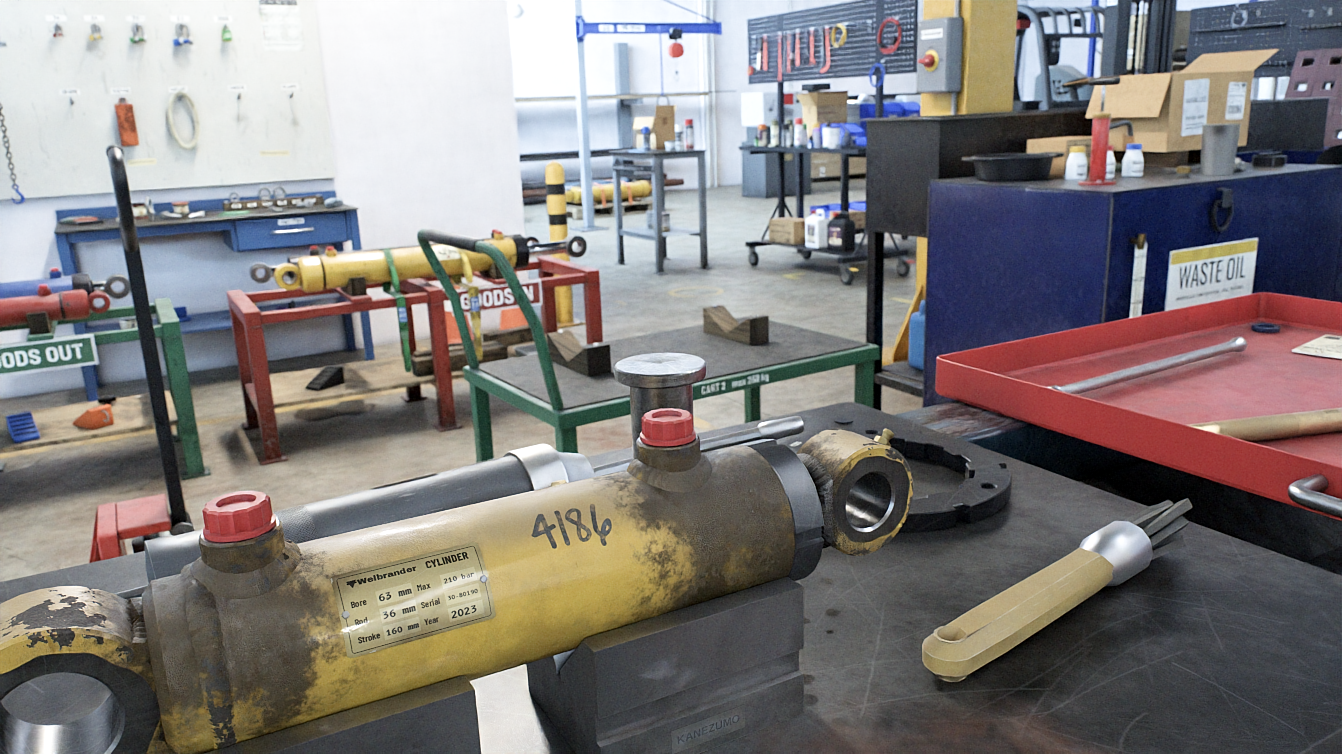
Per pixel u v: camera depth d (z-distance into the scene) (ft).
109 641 1.152
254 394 12.831
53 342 11.483
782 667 1.573
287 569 1.253
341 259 13.194
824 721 1.575
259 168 17.602
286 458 12.969
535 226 38.619
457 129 19.275
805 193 47.040
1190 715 1.553
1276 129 14.765
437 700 1.279
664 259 28.759
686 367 1.926
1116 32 29.440
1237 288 10.699
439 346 13.692
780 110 26.464
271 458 12.925
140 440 14.052
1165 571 2.019
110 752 1.178
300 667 1.213
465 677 1.330
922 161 11.997
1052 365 3.659
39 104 15.868
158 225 15.530
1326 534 3.313
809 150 24.080
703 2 50.950
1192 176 10.703
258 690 1.193
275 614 1.216
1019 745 1.498
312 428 14.284
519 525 1.387
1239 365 3.582
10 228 16.150
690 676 1.471
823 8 24.149
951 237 11.372
